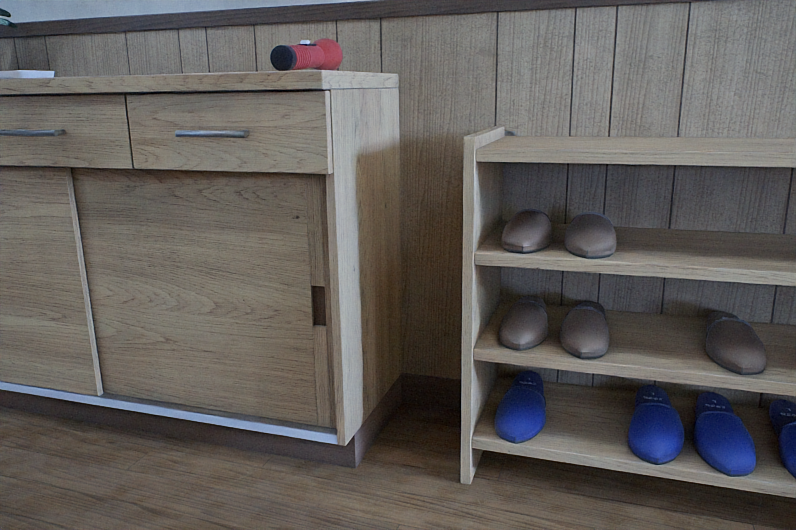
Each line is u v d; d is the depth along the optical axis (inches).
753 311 51.28
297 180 46.06
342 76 44.23
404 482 50.08
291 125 43.35
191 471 52.01
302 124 43.09
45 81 48.05
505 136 53.34
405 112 56.07
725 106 48.36
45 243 53.90
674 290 52.75
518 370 58.70
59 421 60.32
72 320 55.09
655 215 51.79
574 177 53.00
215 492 49.23
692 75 48.53
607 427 49.83
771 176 48.56
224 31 59.47
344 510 46.88
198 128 45.63
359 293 49.95
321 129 42.76
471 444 48.90
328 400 49.87
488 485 49.54
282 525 45.36
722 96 48.26
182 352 53.18
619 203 52.42
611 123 51.12
